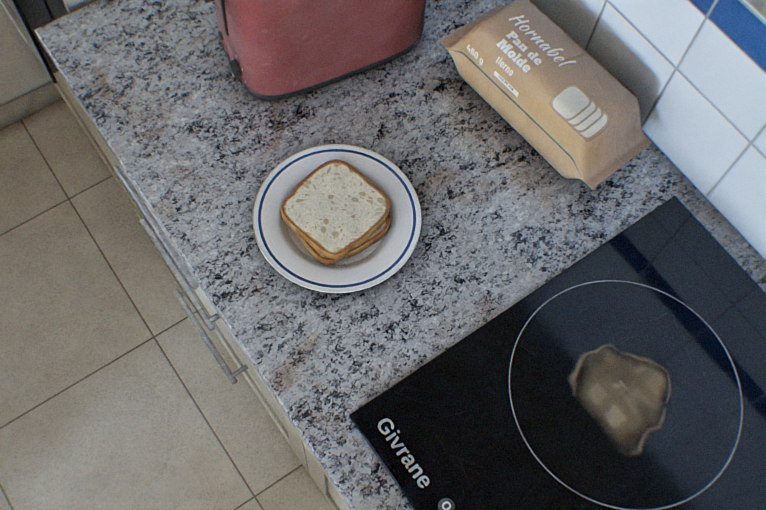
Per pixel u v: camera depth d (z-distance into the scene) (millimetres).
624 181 1049
